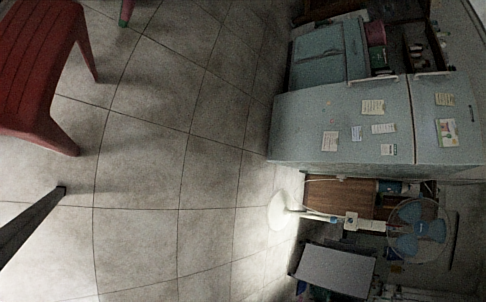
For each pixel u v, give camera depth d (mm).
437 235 771
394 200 3342
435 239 764
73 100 370
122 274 489
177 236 747
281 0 1515
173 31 677
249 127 1200
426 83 729
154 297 584
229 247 1032
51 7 109
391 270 2916
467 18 948
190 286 764
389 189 1443
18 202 221
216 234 954
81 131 407
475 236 2117
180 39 719
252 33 1177
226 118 1026
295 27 1776
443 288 2213
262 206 1324
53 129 189
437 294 2159
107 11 396
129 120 569
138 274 549
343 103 1000
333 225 3033
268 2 1325
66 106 351
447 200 2625
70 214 362
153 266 617
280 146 1208
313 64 1358
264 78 1324
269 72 1377
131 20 492
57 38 132
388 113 839
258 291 1255
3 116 88
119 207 529
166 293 641
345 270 1441
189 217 814
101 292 395
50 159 315
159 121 685
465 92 599
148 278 584
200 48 828
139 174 612
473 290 1831
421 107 738
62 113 342
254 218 1244
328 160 996
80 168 407
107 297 409
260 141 1302
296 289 1856
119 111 529
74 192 383
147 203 635
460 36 1009
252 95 1215
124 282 487
